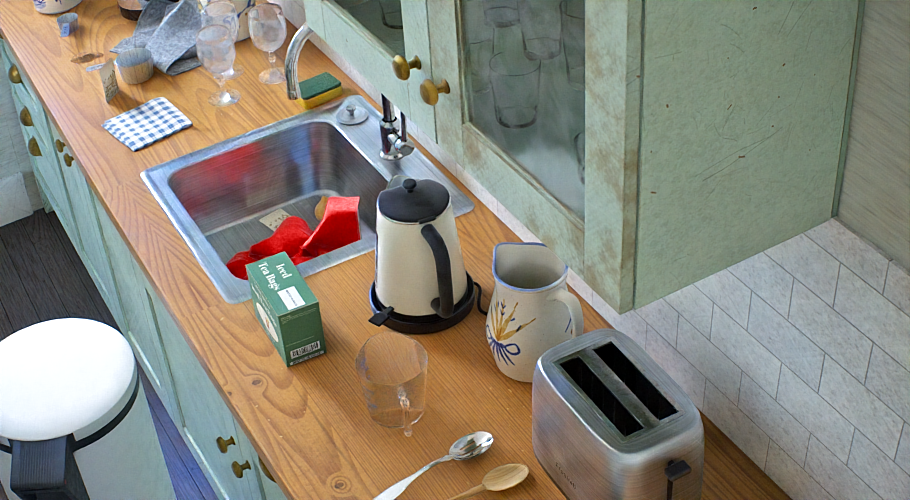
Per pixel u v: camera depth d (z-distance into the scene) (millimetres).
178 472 3223
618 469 1734
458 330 2213
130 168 2649
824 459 1770
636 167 1334
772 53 1346
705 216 1433
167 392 3049
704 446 1978
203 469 2987
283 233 2633
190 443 3017
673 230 1417
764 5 1300
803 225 1541
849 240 1554
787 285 1705
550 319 2024
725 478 1925
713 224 1448
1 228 4066
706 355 1958
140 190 2585
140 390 2551
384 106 2544
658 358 2096
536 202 1533
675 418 1765
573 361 1875
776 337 1772
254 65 2939
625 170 1328
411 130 2665
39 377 2486
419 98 1725
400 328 2209
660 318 2043
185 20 3032
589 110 1344
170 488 2741
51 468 2342
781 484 1895
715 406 1988
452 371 2138
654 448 1729
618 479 1744
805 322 1698
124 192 2584
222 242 2718
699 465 1793
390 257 2151
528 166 1652
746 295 1802
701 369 1986
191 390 2753
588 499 1831
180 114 2786
